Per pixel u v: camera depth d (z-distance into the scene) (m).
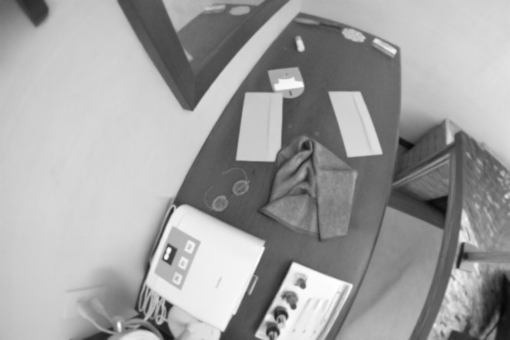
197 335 0.338
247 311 0.377
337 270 0.402
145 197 0.349
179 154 0.420
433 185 0.923
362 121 0.507
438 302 0.247
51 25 0.058
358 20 0.651
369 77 0.565
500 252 0.165
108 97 0.188
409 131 1.156
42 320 0.092
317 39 0.623
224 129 0.506
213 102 0.468
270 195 0.454
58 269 0.150
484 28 0.294
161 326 0.356
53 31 0.065
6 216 0.066
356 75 0.566
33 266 0.102
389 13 0.540
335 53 0.598
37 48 0.058
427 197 1.089
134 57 0.196
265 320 0.353
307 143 0.457
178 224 0.347
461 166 0.324
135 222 0.336
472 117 0.716
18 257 0.078
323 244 0.421
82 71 0.130
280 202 0.427
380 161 0.476
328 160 0.460
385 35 0.654
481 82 0.512
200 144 0.496
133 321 0.171
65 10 0.063
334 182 0.444
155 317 0.362
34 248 0.108
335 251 0.415
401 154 1.302
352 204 0.446
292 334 0.354
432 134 0.882
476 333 0.191
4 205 0.063
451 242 0.290
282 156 0.471
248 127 0.504
